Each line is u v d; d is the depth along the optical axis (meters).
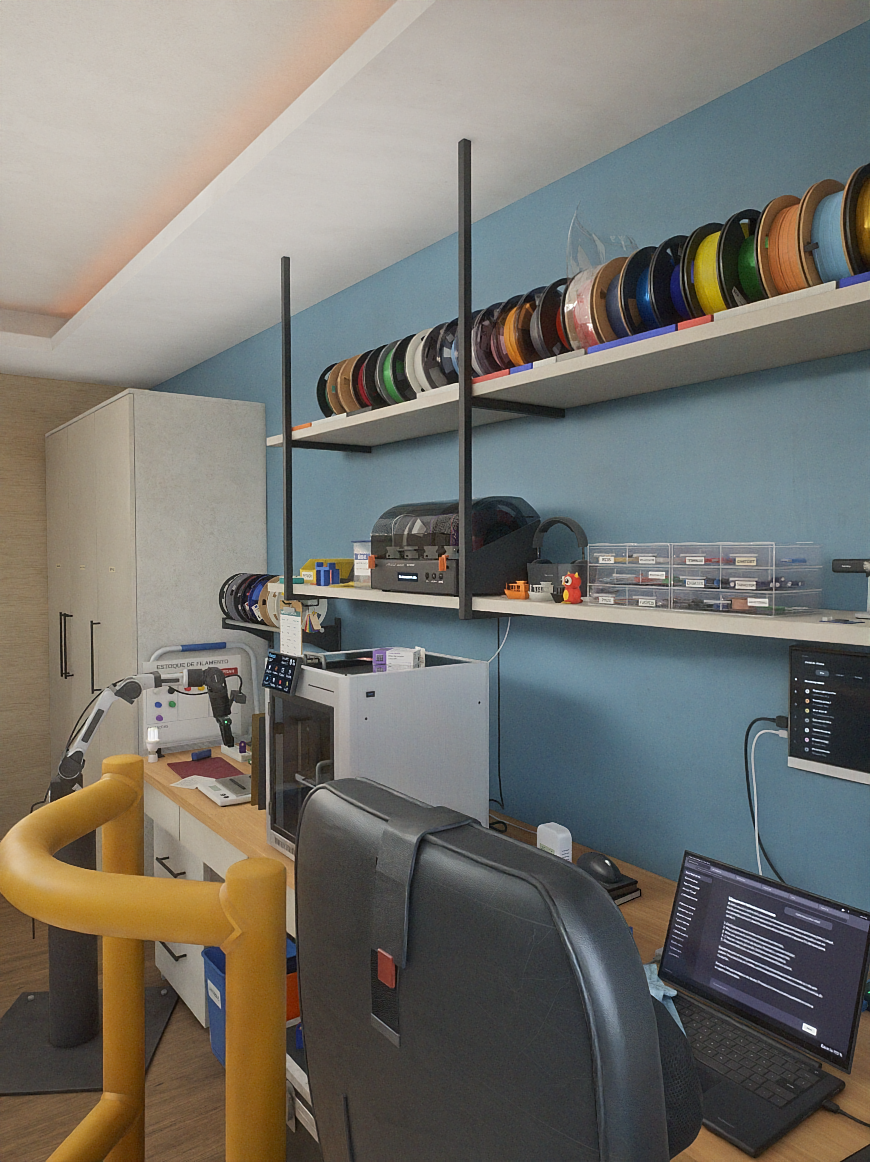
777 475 1.575
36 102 2.046
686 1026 1.221
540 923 0.480
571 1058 0.464
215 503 3.297
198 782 2.538
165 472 3.177
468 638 2.354
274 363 3.339
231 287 2.855
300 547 3.188
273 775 1.955
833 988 1.149
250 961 1.067
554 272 2.046
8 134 2.203
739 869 1.306
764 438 1.596
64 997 2.473
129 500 3.109
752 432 1.616
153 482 3.151
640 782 1.860
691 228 1.720
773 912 1.244
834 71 1.471
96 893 1.116
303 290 2.890
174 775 2.637
